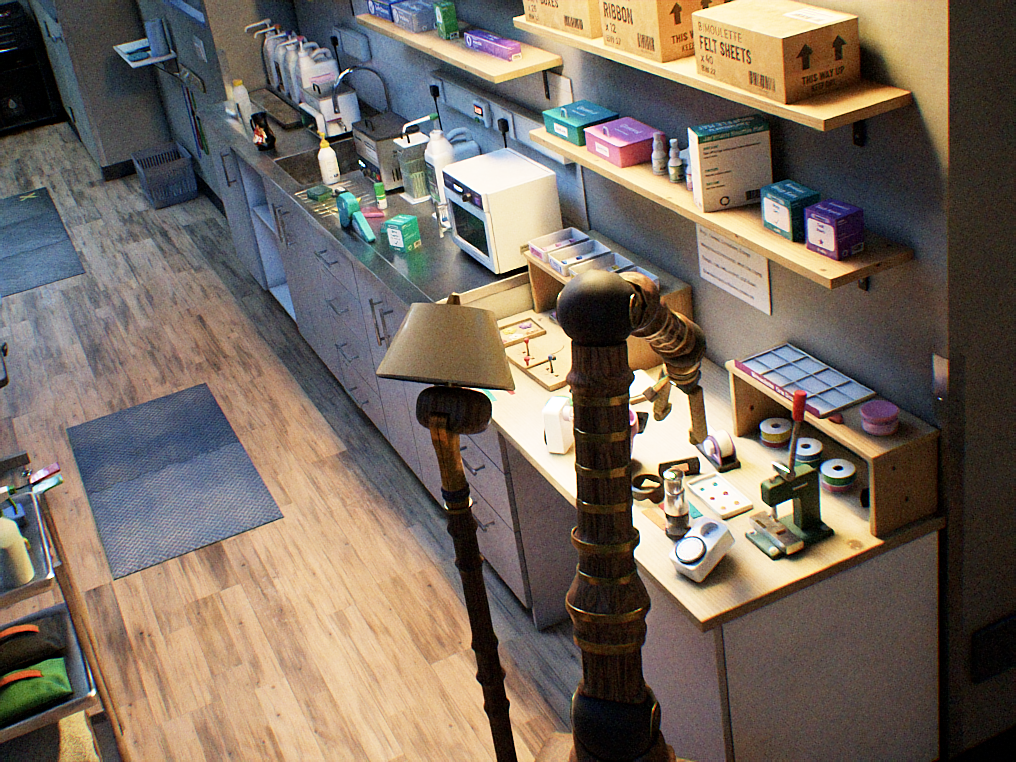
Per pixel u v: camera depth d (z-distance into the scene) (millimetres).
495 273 3822
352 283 4419
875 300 2677
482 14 4146
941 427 2600
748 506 2797
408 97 5074
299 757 3440
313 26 6052
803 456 2884
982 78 2313
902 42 2363
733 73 2570
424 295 3816
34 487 4704
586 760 2155
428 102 4872
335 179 4878
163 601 4177
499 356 1892
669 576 2643
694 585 2604
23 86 10276
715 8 2654
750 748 2695
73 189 8464
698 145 2778
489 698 2135
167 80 7960
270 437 5035
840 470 2823
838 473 2793
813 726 2750
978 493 2686
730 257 3158
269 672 3773
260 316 6103
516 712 3457
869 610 2695
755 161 2807
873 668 2762
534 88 3929
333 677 3706
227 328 6041
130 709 3728
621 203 3635
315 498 4582
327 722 3543
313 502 4561
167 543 4462
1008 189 2429
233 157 5831
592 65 3540
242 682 3753
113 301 6582
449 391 1927
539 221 3815
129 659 3936
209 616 4064
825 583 2615
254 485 4712
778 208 2643
